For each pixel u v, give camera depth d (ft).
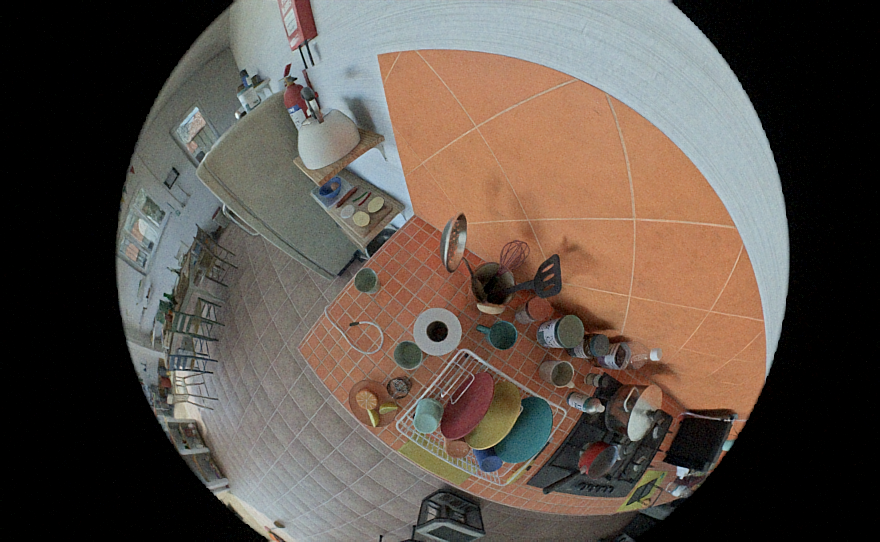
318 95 1.474
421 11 0.397
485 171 1.157
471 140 1.016
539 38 0.353
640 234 0.678
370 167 2.272
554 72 0.439
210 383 2.548
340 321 1.860
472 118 0.879
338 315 1.888
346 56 0.820
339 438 3.147
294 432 2.918
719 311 0.327
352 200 2.530
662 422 0.888
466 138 1.025
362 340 1.785
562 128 0.627
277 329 4.408
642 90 0.263
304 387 3.724
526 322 1.756
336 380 1.569
